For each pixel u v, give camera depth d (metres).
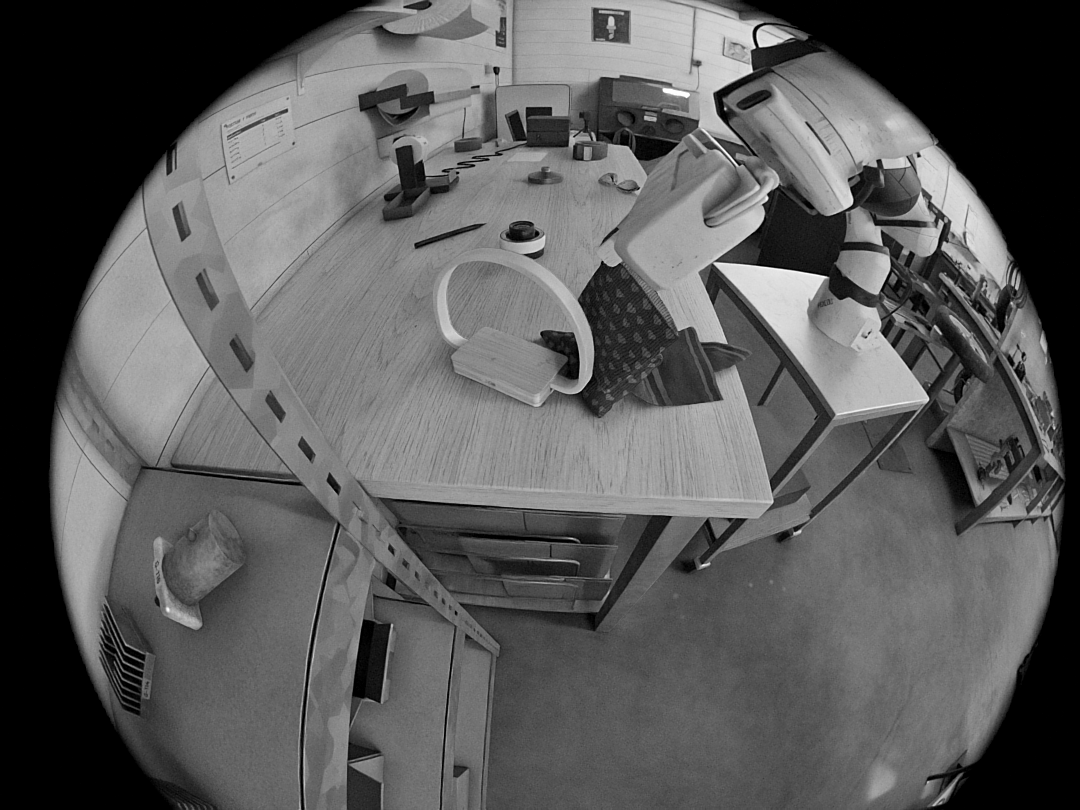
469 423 0.364
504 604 1.113
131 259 0.154
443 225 0.620
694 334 0.408
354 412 0.372
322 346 0.432
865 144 0.090
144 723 0.118
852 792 0.714
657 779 0.866
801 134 0.087
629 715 0.978
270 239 0.462
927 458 1.502
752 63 0.121
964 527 1.184
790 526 1.076
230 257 0.377
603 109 1.749
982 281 0.781
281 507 0.254
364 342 0.432
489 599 1.119
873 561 1.207
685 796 0.828
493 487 0.330
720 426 0.370
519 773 0.881
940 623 1.017
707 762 0.884
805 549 1.246
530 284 0.493
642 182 0.810
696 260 0.154
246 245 0.405
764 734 0.914
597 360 0.335
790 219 1.802
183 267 0.077
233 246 0.374
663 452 0.352
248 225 0.388
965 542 1.216
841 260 0.524
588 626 1.121
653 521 0.511
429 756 0.475
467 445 0.351
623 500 0.335
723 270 0.726
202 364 0.384
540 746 0.928
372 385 0.392
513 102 1.361
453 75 0.621
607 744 0.932
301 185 0.481
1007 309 0.696
